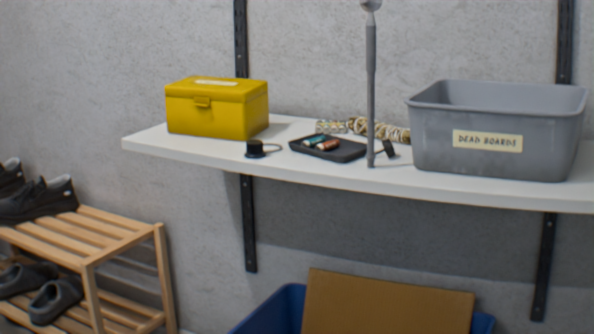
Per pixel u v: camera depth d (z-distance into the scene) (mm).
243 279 1495
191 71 1498
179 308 1597
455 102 1178
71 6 1650
